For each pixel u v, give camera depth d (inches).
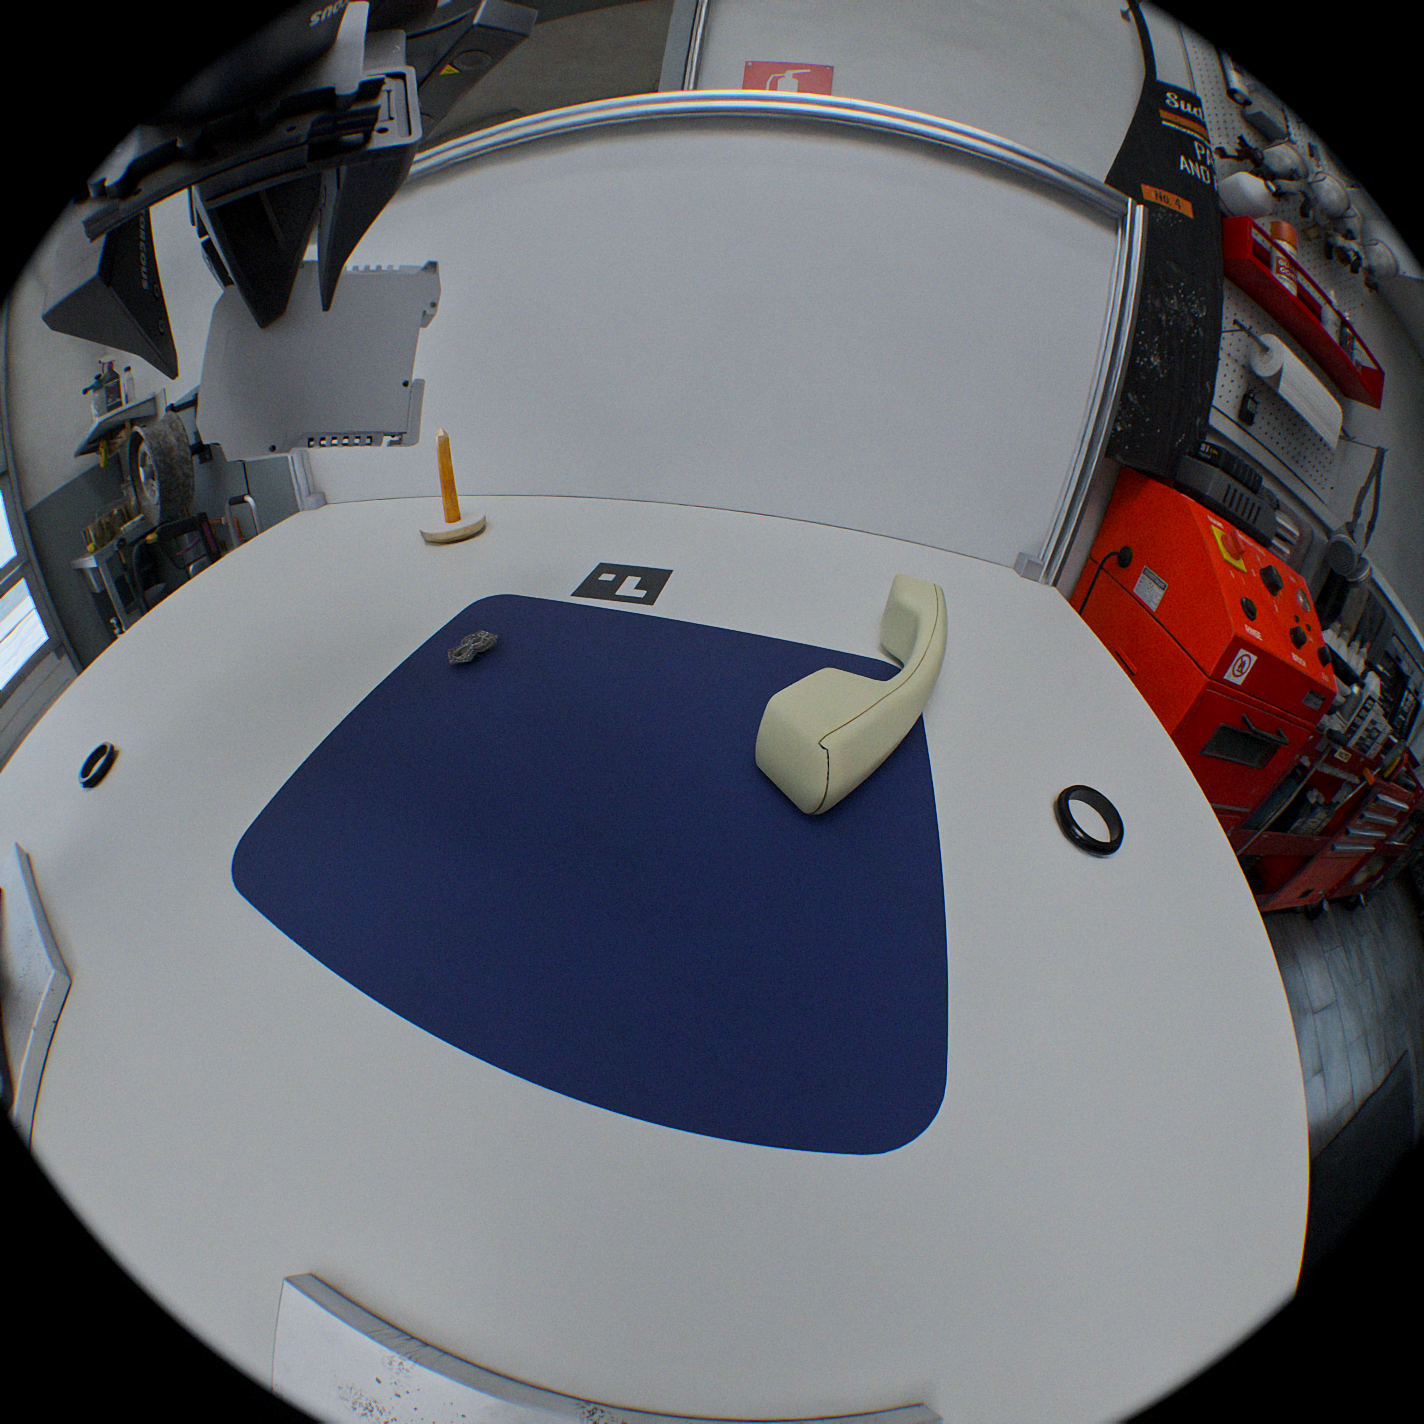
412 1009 4.93
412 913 6.09
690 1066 5.04
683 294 15.82
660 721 10.11
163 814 5.88
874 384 17.36
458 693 10.21
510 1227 2.95
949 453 18.66
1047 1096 4.44
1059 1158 3.56
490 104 29.46
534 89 28.22
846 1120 4.48
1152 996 5.38
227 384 3.35
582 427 20.54
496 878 6.87
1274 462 17.07
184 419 29.38
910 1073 4.95
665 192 12.37
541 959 5.96
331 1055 4.06
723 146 10.50
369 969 5.19
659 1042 5.26
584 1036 5.19
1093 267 10.50
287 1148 2.58
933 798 9.00
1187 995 5.18
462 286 15.45
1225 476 15.56
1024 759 10.32
